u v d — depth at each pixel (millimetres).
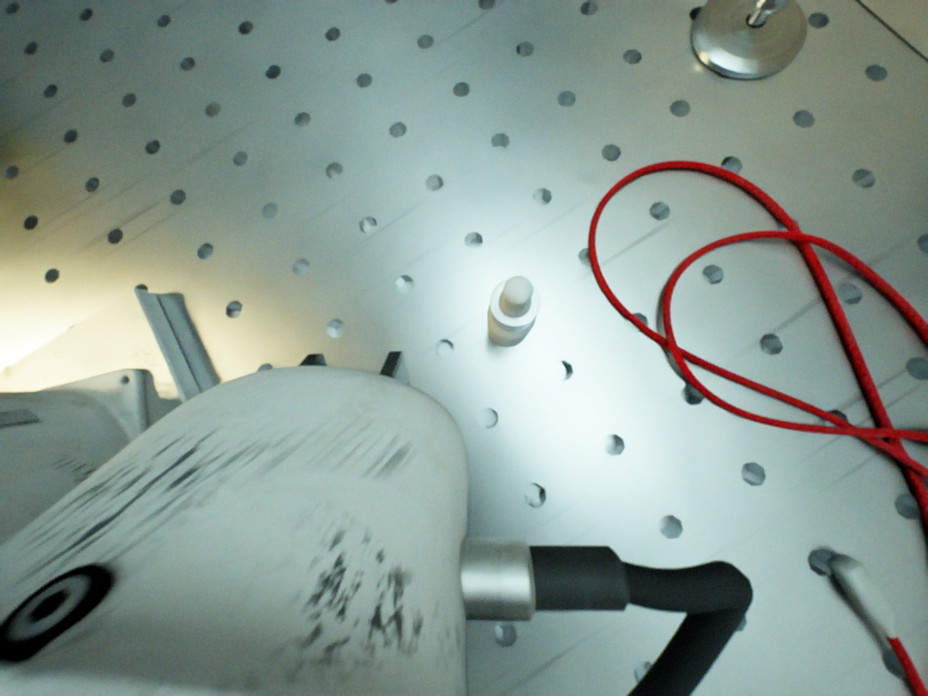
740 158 191
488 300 192
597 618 162
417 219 204
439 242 200
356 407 57
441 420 66
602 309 185
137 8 252
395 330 194
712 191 190
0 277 225
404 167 210
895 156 184
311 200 213
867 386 164
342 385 61
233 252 212
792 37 192
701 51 200
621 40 210
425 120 214
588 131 203
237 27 240
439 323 193
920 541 155
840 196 183
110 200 227
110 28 251
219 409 54
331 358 195
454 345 190
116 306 198
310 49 231
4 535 126
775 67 193
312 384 60
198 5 247
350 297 200
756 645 155
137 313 196
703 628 51
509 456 178
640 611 161
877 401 162
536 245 195
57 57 251
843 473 162
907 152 183
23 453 138
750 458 167
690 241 187
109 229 223
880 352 169
